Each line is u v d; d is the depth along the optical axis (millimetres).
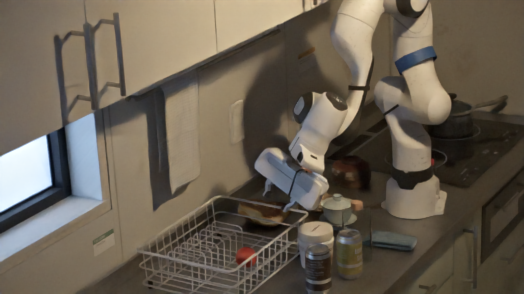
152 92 3036
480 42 4187
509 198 3806
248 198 3607
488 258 3728
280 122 3739
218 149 3442
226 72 3421
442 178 3676
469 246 3557
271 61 3636
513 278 3986
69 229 2907
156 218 3217
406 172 3377
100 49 2348
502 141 3958
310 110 3044
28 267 2786
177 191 3288
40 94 2212
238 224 3429
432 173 3416
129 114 3044
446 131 4007
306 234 3090
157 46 2513
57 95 2255
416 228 3348
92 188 3000
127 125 3044
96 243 3000
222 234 3369
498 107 4231
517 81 4162
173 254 3260
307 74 3850
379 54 4306
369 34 3105
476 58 4214
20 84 2161
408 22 3227
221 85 3407
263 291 3029
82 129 2953
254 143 3617
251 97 3563
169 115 3095
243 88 3515
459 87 4285
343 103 3022
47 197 2966
